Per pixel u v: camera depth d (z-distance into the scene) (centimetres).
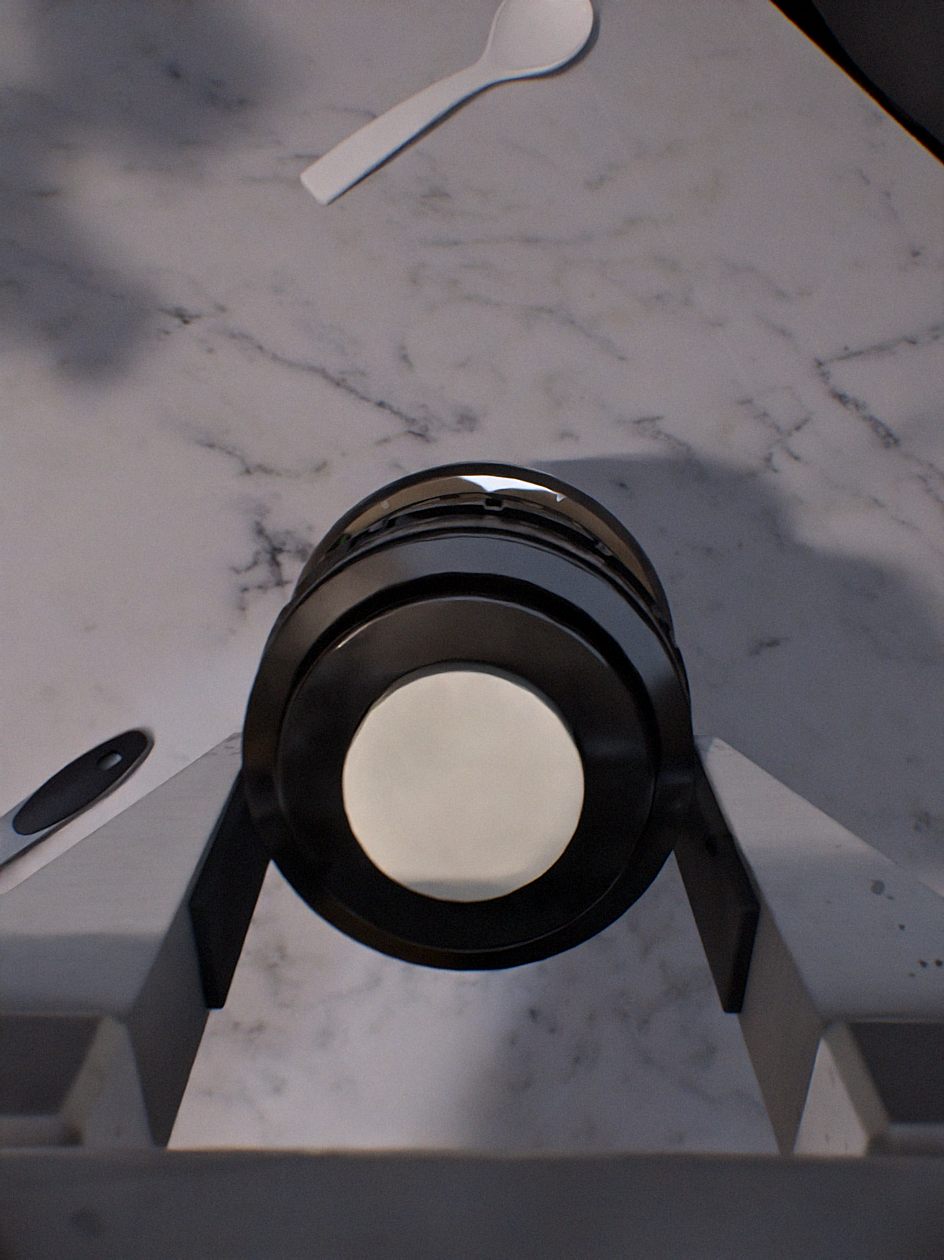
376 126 43.7
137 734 35.6
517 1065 36.1
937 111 50.8
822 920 8.6
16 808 33.4
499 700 8.6
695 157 48.2
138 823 10.1
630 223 46.5
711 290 46.5
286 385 40.8
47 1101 6.5
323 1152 5.4
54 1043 7.0
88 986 7.9
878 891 9.0
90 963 8.1
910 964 8.1
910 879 9.2
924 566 45.2
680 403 44.6
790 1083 8.2
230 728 36.9
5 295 39.2
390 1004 35.7
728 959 9.5
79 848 9.7
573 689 8.8
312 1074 34.6
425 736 8.7
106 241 40.7
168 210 41.6
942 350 48.5
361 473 40.5
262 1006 34.8
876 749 42.4
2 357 38.6
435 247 43.9
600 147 47.2
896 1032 7.1
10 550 36.8
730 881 9.4
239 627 37.9
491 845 8.8
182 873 9.3
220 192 42.3
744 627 42.5
